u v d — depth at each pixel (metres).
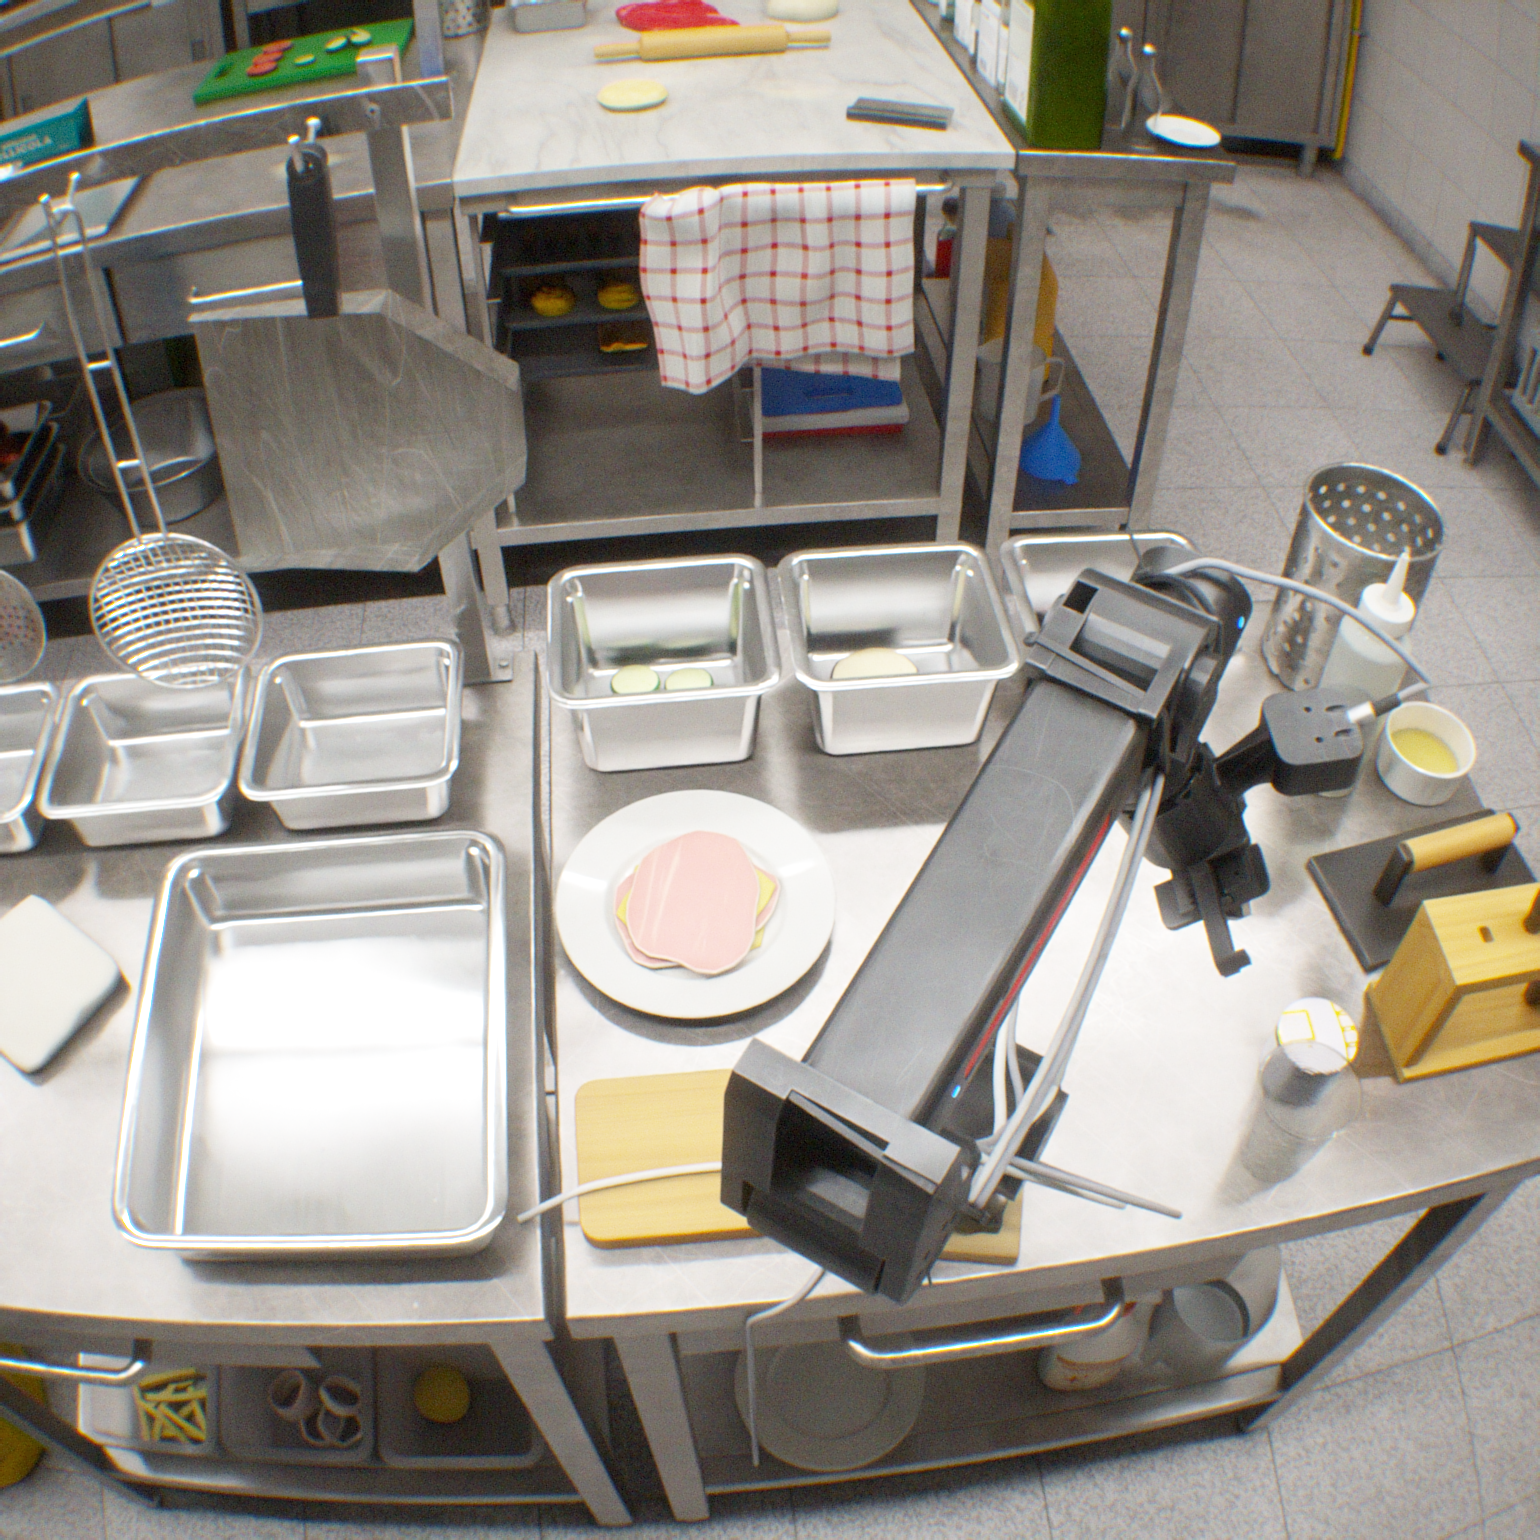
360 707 1.160
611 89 1.964
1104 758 0.542
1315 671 1.150
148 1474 1.315
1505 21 2.685
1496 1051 0.924
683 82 2.050
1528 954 0.852
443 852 1.004
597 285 2.247
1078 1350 1.327
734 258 1.920
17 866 1.057
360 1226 0.863
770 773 1.123
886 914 1.032
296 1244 0.787
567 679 1.077
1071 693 0.558
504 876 0.974
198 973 0.987
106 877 1.051
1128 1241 0.857
